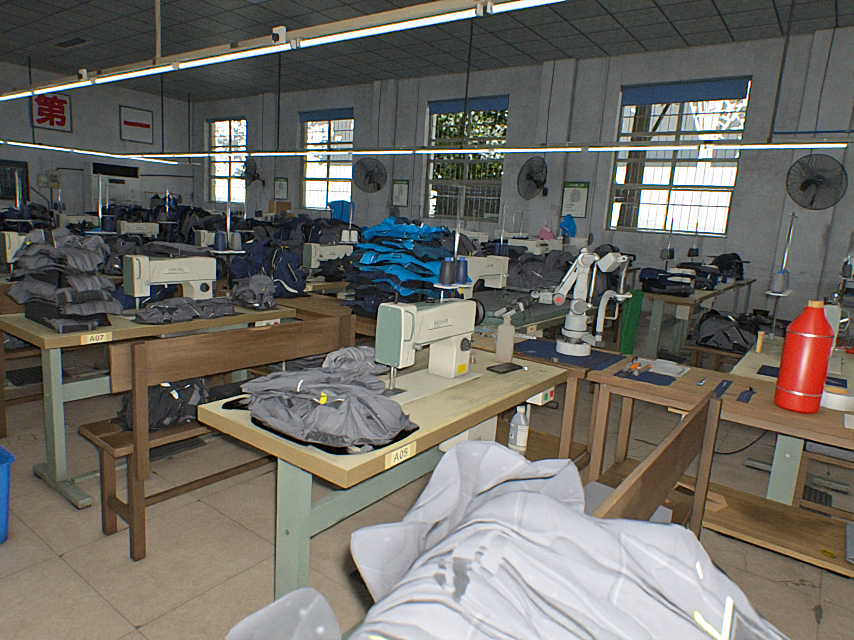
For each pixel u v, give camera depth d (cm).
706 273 588.4
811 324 176.6
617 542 58.0
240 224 578.8
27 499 238.5
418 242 272.7
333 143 1314.3
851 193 745.5
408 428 144.3
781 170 788.8
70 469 266.8
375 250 287.5
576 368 217.7
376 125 1196.5
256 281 294.5
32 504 234.9
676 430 139.2
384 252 283.9
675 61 854.1
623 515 106.8
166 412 209.8
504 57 959.4
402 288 273.4
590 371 214.8
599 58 920.2
